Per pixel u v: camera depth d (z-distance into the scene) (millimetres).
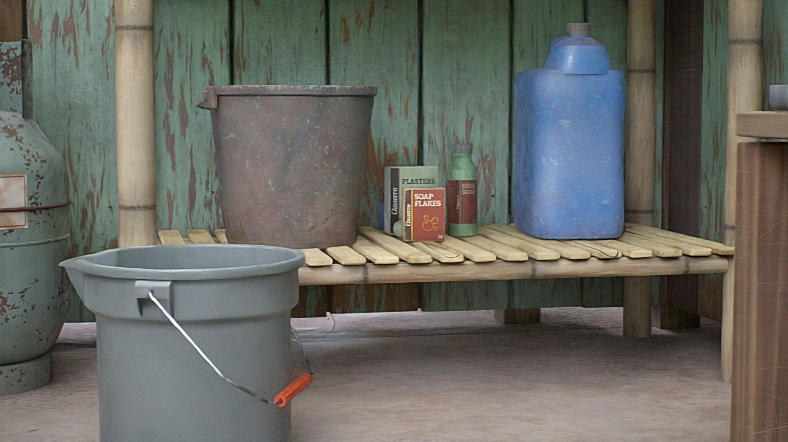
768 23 2258
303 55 2519
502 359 2408
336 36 2528
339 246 2187
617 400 2078
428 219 2262
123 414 1693
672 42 2649
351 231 2213
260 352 1705
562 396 2107
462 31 2579
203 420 1671
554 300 2666
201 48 2478
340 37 2530
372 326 2759
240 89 2105
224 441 1682
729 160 2177
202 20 2474
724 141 2432
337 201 2165
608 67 2261
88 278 1721
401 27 2553
